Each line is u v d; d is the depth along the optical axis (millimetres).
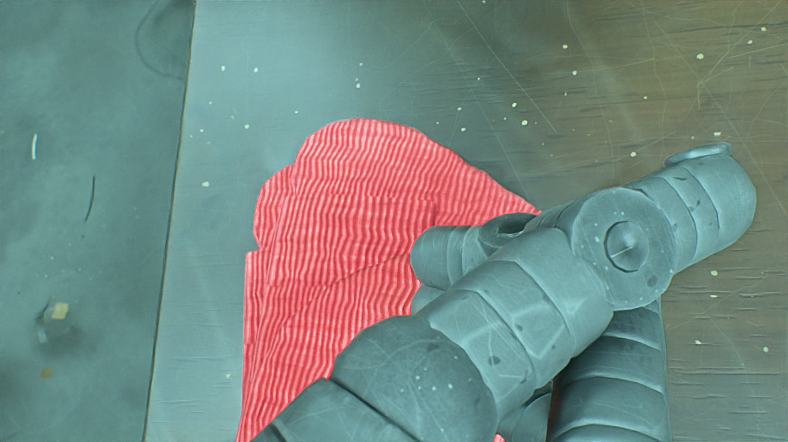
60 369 1267
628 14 244
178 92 1381
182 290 256
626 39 242
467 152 244
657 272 93
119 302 1277
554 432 93
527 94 245
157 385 247
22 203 1396
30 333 1304
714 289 212
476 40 256
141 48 1436
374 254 225
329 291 221
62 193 1379
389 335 84
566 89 242
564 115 239
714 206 99
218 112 274
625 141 231
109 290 1289
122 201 1339
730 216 99
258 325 240
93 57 1461
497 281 88
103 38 1469
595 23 246
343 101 262
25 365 1287
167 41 1425
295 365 221
